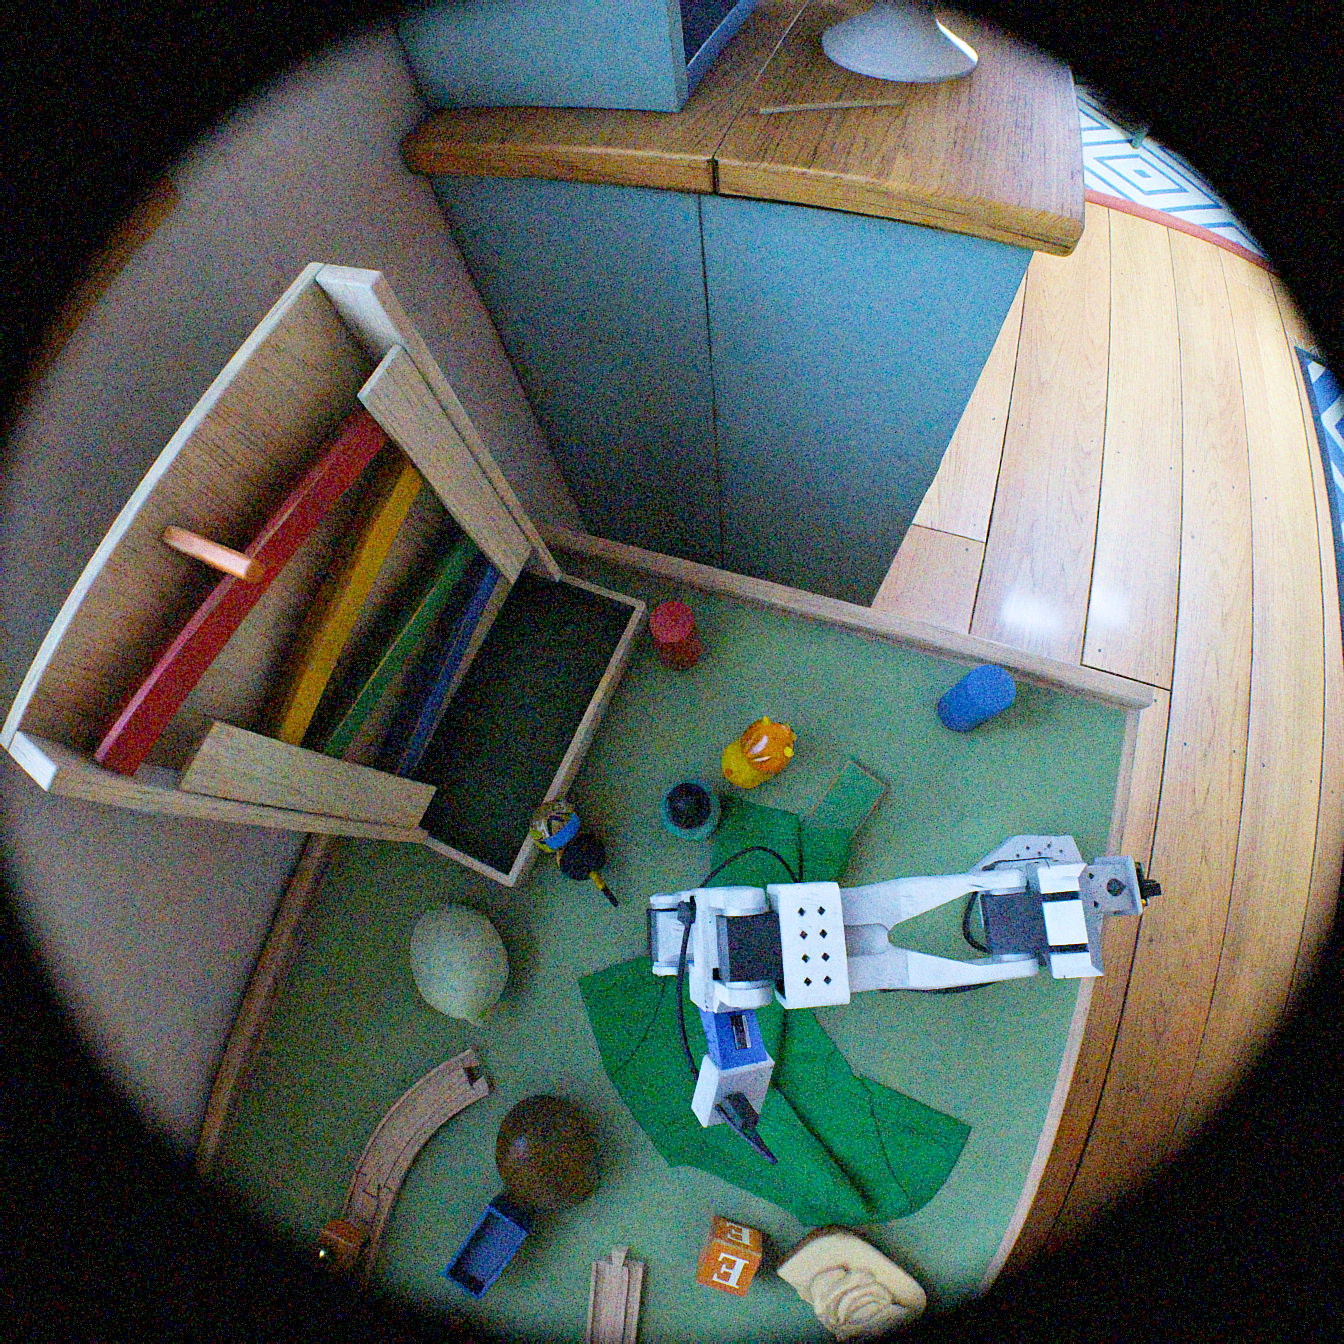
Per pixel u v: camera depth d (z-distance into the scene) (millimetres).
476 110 414
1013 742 537
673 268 477
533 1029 500
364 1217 446
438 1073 486
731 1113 287
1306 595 1097
